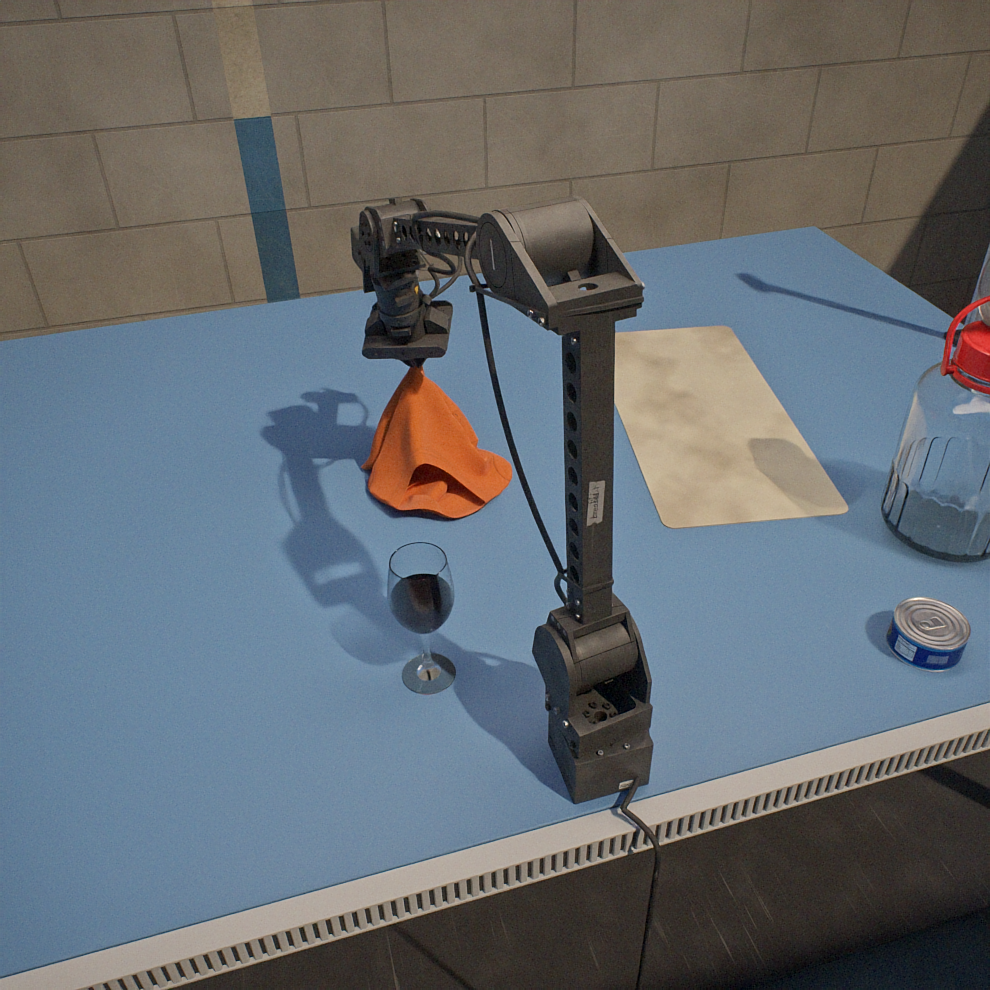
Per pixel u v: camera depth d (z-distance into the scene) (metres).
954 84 2.265
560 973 1.481
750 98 2.153
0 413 1.583
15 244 1.929
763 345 1.723
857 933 1.523
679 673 1.097
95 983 0.827
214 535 1.314
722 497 1.358
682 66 2.068
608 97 2.067
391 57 1.904
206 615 1.188
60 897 0.888
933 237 2.516
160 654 1.136
